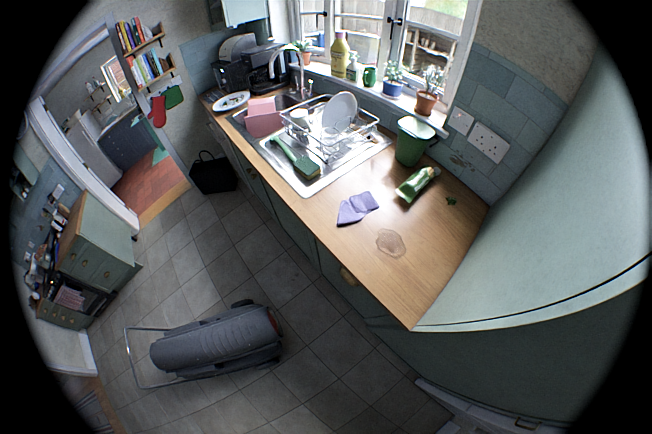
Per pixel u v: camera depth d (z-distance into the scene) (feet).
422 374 2.638
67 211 2.039
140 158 7.557
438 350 1.283
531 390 0.393
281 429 2.538
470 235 1.940
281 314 4.164
